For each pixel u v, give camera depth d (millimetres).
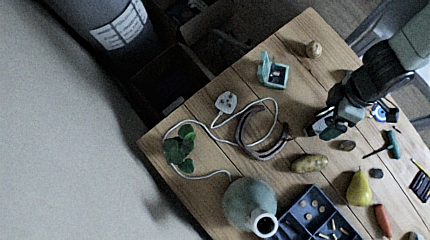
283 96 652
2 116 233
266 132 638
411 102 1403
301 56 669
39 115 318
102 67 1217
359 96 426
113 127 647
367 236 589
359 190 553
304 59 668
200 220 607
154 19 1340
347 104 449
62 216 224
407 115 1390
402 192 604
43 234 182
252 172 623
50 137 310
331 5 1514
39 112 324
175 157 549
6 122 234
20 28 450
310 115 643
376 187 609
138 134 885
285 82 636
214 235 601
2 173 183
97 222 275
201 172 626
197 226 675
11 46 358
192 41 1324
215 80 662
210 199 615
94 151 422
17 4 522
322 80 658
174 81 1358
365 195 542
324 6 1512
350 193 567
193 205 613
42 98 361
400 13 652
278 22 1495
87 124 481
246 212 461
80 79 664
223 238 599
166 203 586
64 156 312
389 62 340
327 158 597
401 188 607
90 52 1182
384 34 640
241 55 1153
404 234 585
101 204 315
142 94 1224
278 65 644
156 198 547
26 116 283
